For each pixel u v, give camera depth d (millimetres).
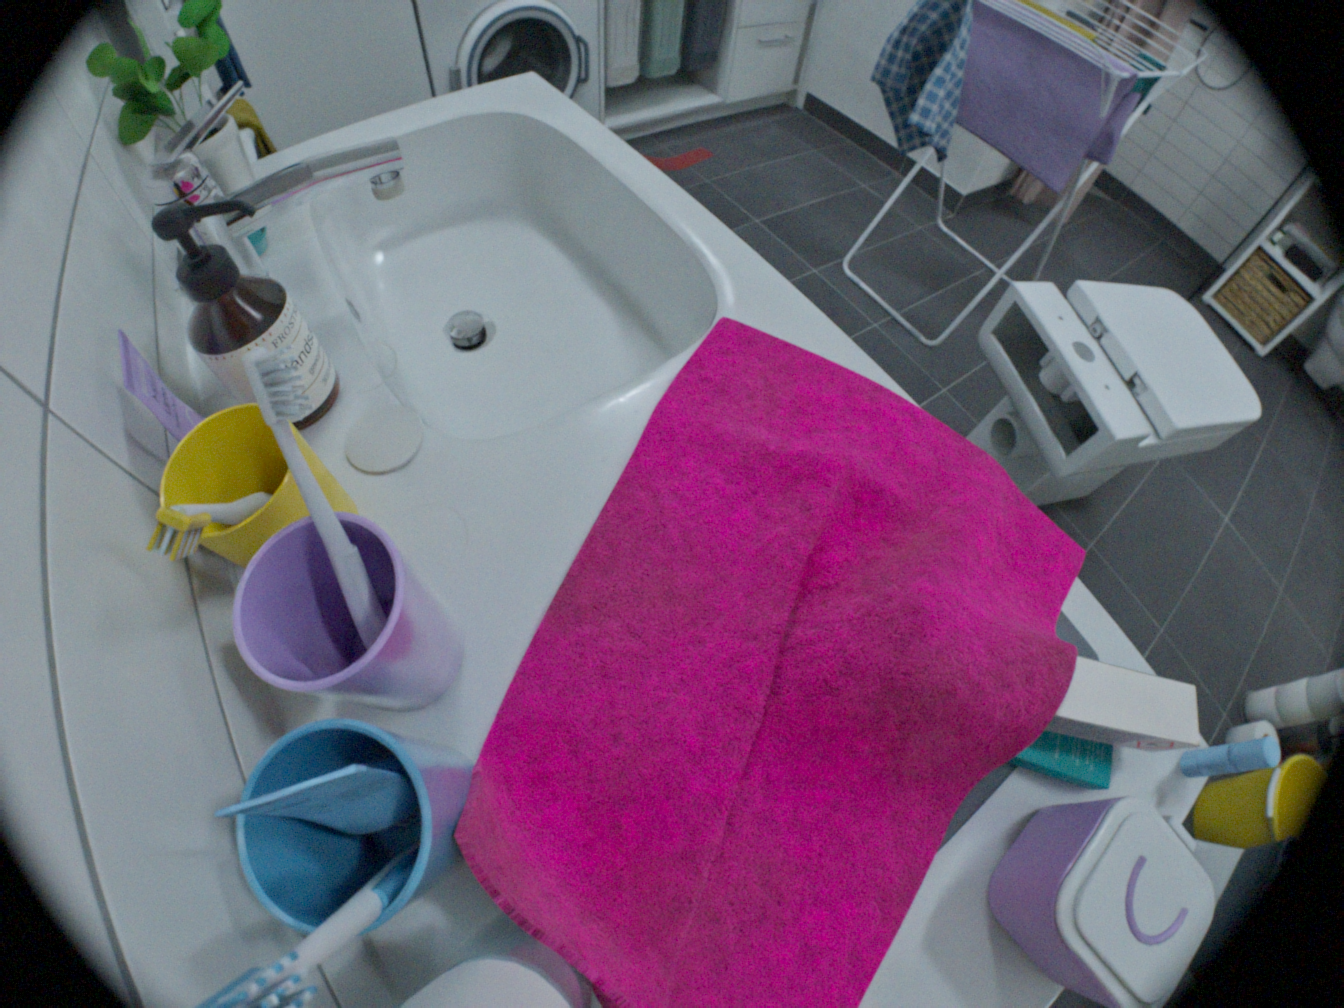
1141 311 1018
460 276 607
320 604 249
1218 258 1968
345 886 185
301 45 1155
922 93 1023
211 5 352
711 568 316
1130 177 2161
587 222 604
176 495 241
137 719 163
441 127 578
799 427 369
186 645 220
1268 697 1009
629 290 578
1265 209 1672
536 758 262
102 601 175
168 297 382
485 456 352
